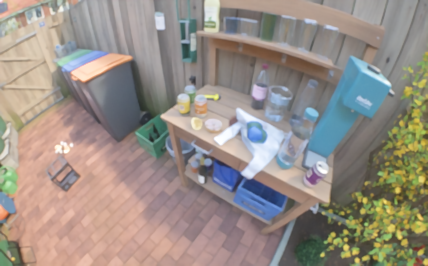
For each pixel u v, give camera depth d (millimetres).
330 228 1064
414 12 210
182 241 1104
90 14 1600
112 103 1514
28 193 1183
